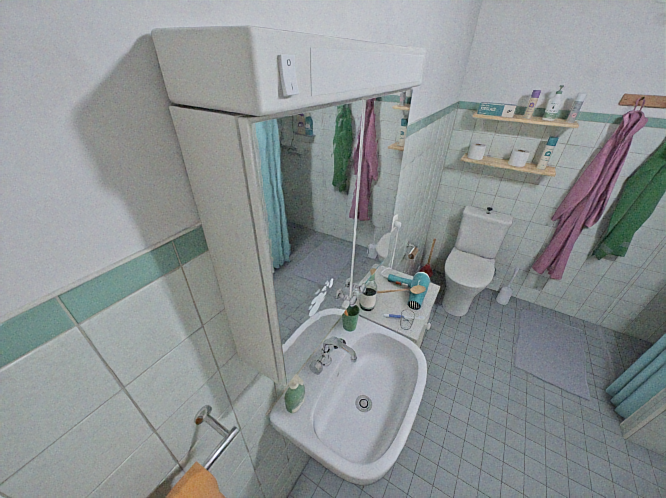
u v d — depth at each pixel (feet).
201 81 1.102
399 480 4.870
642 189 5.853
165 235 1.478
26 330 1.083
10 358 1.067
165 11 1.178
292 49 1.074
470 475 4.954
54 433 1.282
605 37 5.398
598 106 5.882
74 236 1.144
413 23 3.344
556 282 7.918
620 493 4.799
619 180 6.240
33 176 0.991
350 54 1.408
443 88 5.447
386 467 2.696
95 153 1.121
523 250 7.963
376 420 3.469
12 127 0.915
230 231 1.497
